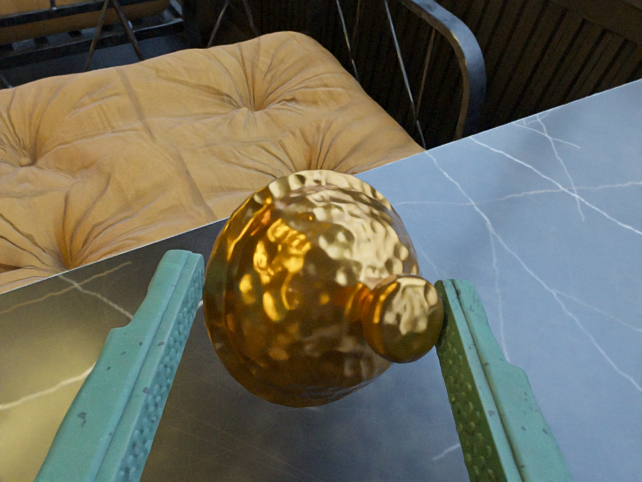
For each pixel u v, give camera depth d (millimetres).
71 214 590
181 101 767
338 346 138
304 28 1246
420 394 208
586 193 304
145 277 235
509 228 278
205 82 785
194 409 196
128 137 670
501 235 274
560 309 244
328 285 135
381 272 142
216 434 190
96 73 750
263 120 775
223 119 738
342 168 727
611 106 373
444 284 138
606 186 310
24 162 693
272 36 883
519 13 721
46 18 1008
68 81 731
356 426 197
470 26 802
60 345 208
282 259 137
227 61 827
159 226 579
